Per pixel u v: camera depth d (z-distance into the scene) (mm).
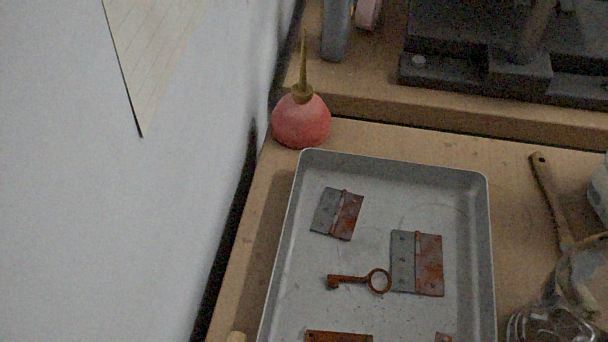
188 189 446
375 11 815
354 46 795
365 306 519
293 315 510
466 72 730
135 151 326
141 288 370
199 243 507
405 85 743
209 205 523
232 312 512
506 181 626
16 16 199
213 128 496
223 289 527
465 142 664
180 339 490
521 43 679
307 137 632
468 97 732
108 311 321
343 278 529
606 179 569
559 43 731
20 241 222
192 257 490
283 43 832
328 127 647
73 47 240
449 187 608
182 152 416
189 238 471
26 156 217
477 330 505
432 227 579
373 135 666
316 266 545
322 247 559
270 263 547
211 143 497
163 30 340
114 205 307
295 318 508
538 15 645
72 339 280
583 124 706
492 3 788
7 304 219
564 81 725
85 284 286
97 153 277
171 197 406
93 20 254
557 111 720
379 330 504
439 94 734
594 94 710
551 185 612
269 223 578
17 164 212
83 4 243
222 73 499
